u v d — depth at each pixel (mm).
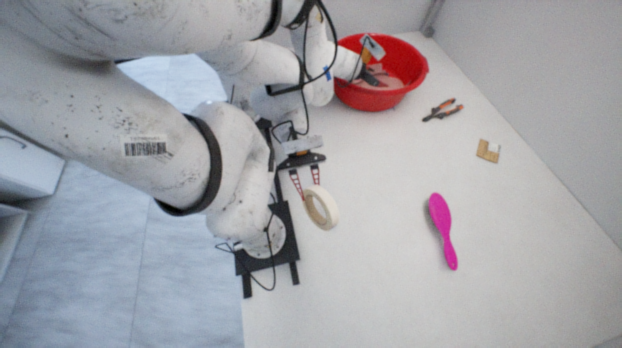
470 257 597
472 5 882
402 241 617
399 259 594
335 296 550
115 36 112
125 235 1478
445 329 517
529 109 763
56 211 1556
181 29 113
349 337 509
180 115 195
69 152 144
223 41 150
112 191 1637
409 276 573
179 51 126
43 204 1581
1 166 1334
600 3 556
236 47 262
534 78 730
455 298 549
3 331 1209
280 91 399
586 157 643
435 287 561
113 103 150
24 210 1499
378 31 1102
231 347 1188
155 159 171
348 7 964
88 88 144
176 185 201
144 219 1534
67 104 135
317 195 460
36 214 1544
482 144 781
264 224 374
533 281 569
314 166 512
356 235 625
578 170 667
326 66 503
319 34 460
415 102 889
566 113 667
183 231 1495
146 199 1608
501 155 764
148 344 1191
